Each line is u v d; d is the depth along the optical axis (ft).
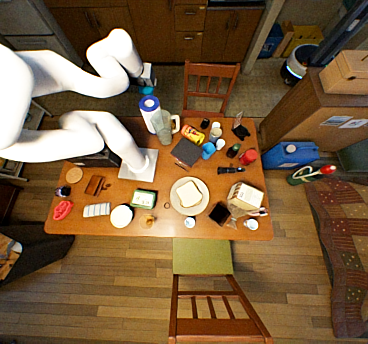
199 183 2.383
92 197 2.410
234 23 4.980
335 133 3.776
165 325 3.608
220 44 5.605
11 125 0.821
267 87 6.084
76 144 1.260
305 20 6.101
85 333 3.593
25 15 4.581
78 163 2.379
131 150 1.819
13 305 3.813
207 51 5.858
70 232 2.237
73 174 2.537
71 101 6.077
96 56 1.305
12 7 4.408
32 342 3.559
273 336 3.494
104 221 2.279
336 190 4.289
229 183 2.435
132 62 1.460
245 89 6.076
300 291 3.771
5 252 2.867
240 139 2.700
